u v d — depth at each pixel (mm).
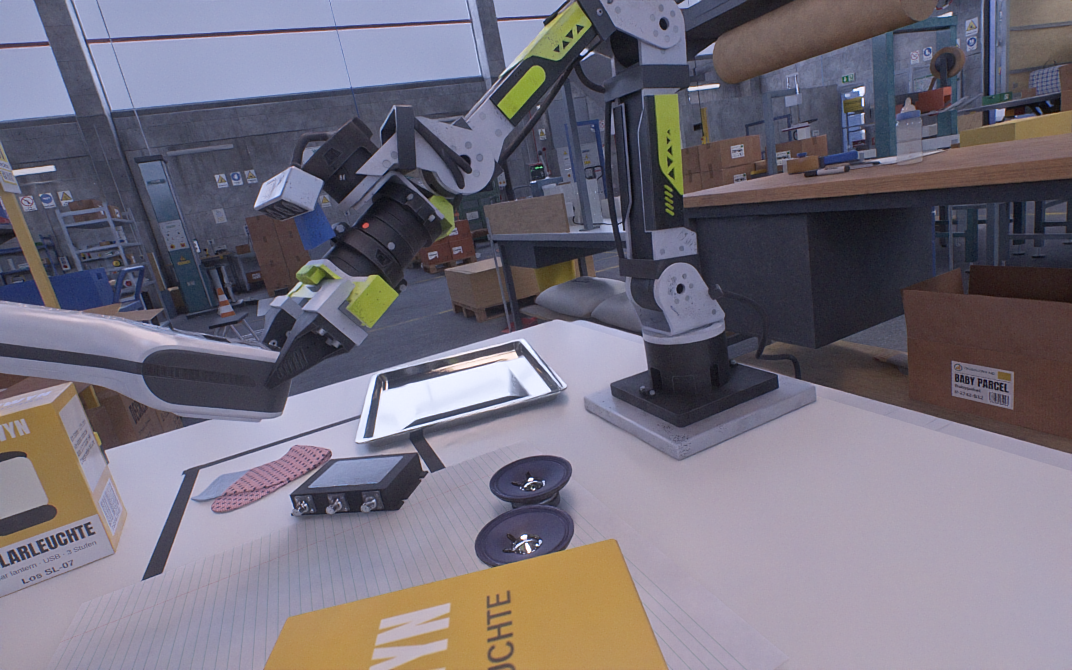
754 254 1900
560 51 512
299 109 13010
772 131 4651
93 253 11758
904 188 1318
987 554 372
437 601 168
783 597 368
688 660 334
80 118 11031
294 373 422
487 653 145
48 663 437
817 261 1723
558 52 511
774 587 378
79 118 11024
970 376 1540
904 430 539
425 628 158
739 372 667
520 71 504
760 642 337
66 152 11328
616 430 654
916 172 1288
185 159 12231
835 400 633
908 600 348
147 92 11873
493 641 148
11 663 445
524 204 3281
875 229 1818
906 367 1885
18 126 11010
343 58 13389
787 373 2078
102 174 11300
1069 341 1316
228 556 540
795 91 4697
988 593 342
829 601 358
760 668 320
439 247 9213
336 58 13325
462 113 14676
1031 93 9786
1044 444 1369
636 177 606
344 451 741
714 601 375
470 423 756
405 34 13910
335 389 1034
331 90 13335
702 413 597
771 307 1896
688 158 5478
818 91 14094
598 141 10334
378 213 481
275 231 9479
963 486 443
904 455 499
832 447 533
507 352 1058
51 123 11216
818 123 14249
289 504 623
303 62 13041
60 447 553
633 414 643
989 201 1215
